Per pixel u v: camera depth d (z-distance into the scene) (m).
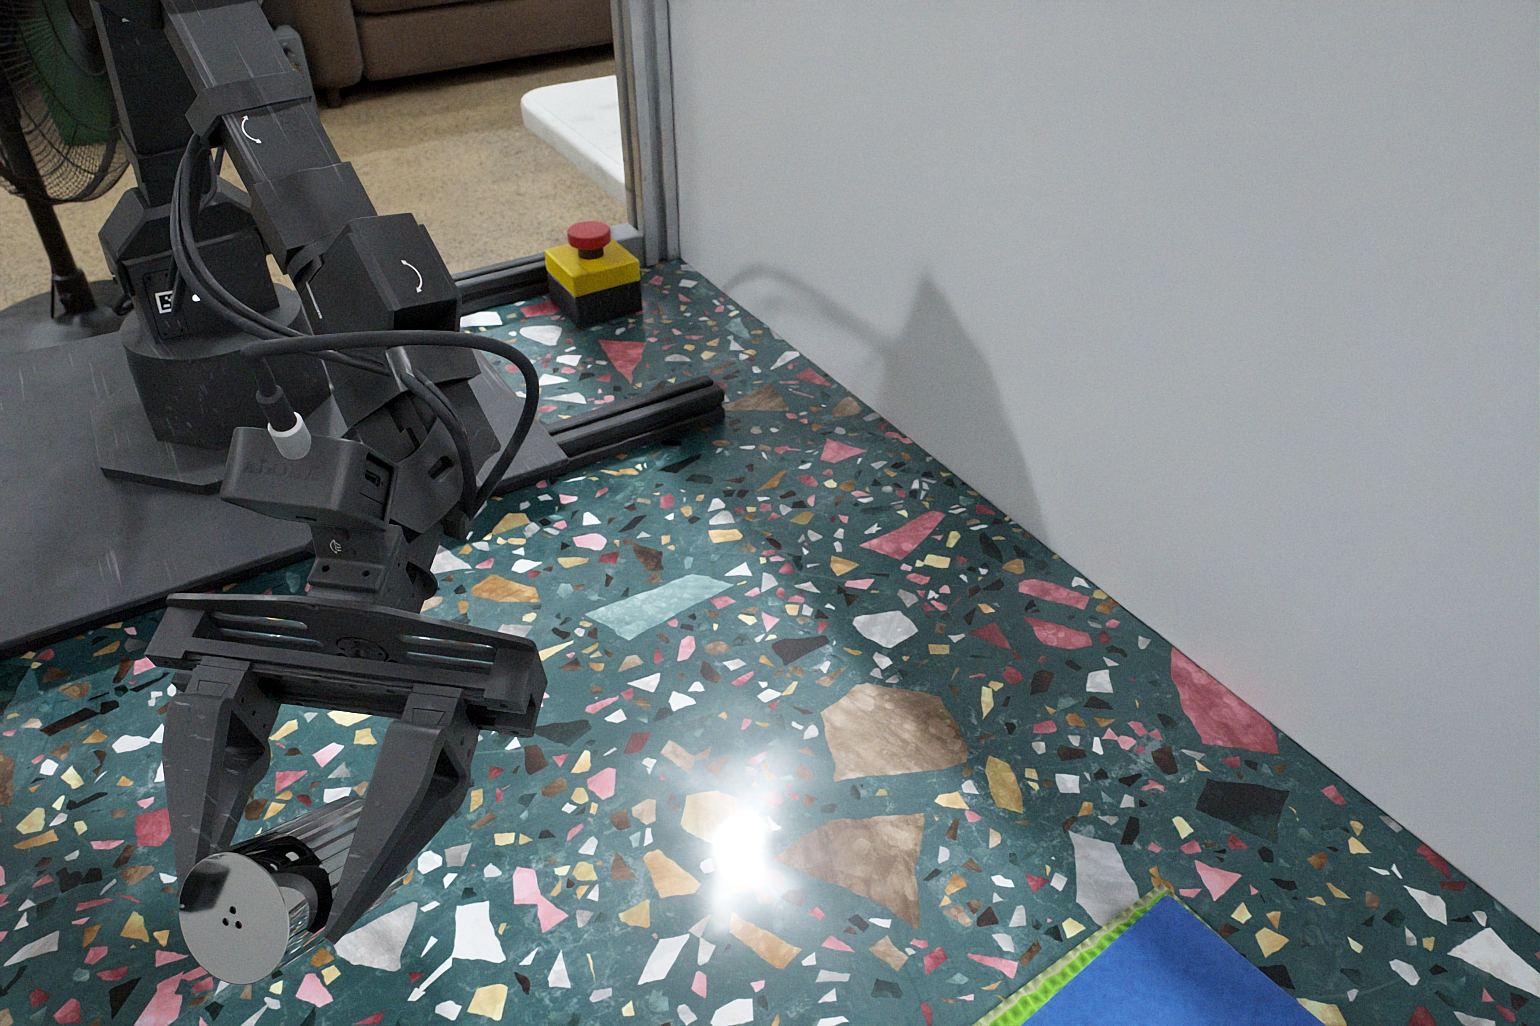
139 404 0.842
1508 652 0.513
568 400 0.934
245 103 0.499
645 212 1.101
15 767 0.625
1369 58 0.480
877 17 0.754
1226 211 0.566
